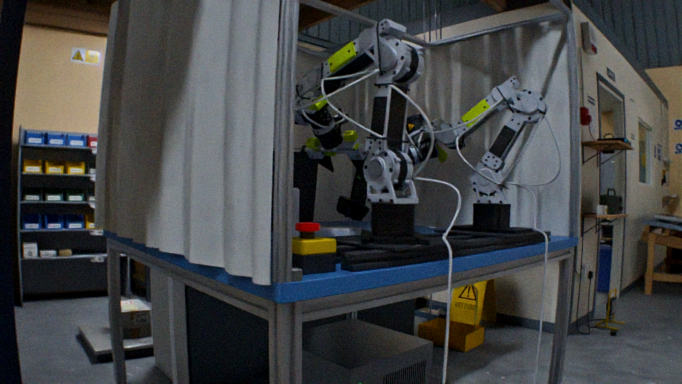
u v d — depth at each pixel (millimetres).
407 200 908
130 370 2263
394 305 2938
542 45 1523
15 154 3507
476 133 1751
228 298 757
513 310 3372
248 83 671
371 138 923
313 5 1515
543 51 1521
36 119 3625
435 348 2870
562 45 1458
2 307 1219
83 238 3852
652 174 5257
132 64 1149
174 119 892
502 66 1654
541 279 3208
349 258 736
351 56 976
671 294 4101
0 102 1209
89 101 3965
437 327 3205
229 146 694
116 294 1431
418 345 1422
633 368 2278
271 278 661
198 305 2017
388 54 890
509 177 1627
